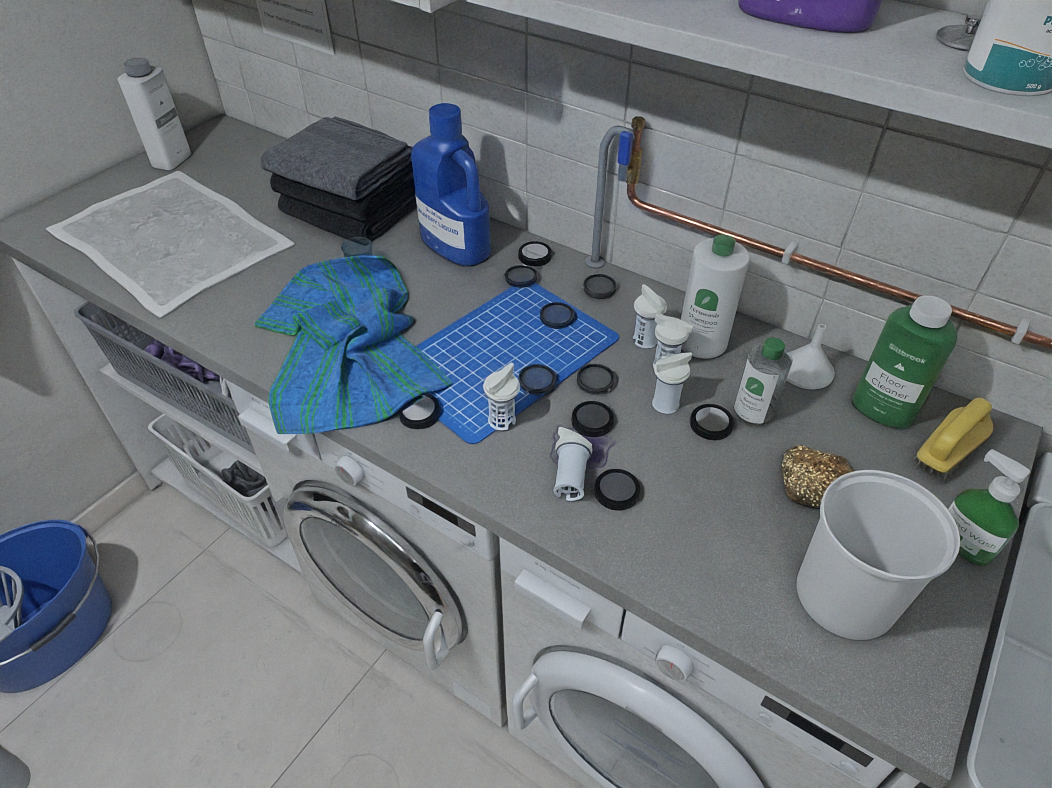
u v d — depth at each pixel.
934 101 0.819
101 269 1.496
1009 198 1.055
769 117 1.172
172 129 1.724
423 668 1.813
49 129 1.624
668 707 1.143
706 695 1.107
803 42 0.902
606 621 1.135
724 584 1.022
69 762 1.720
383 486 1.293
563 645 1.302
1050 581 1.236
